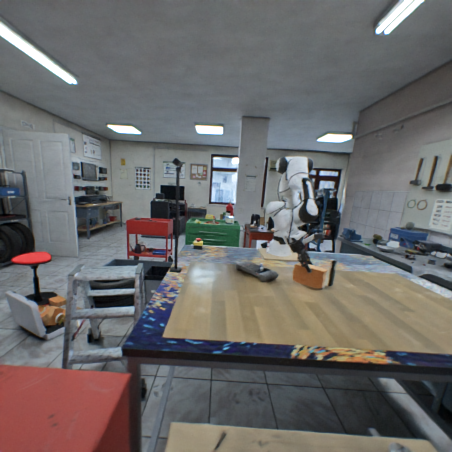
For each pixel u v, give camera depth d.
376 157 3.085
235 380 1.609
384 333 0.780
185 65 2.500
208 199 7.330
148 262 3.125
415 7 1.575
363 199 3.308
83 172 5.658
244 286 1.097
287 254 1.626
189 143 6.885
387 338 0.753
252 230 3.704
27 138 3.602
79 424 0.402
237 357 0.640
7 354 1.721
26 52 2.281
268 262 1.498
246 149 4.200
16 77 3.051
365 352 0.680
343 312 0.906
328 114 3.739
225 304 0.913
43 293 2.590
